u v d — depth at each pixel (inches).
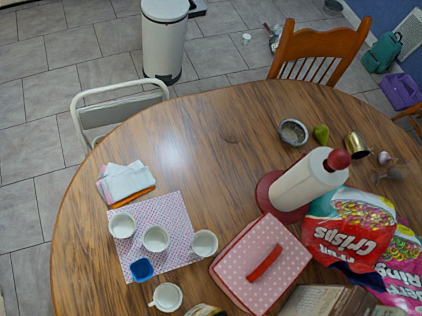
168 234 32.84
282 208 35.15
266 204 36.34
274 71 45.01
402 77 79.58
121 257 34.00
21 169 69.86
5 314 53.61
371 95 83.49
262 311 28.19
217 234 35.54
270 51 88.45
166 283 30.89
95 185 37.05
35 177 69.18
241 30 91.72
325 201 35.26
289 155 40.18
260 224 31.85
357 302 22.16
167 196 37.13
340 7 97.26
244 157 39.78
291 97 44.27
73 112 43.11
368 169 39.80
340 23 96.41
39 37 87.87
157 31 63.53
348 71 86.96
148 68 77.95
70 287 32.51
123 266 33.60
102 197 36.90
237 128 41.56
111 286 32.76
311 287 29.75
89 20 91.34
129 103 44.18
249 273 29.90
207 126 41.49
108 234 35.11
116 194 35.98
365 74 86.90
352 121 43.05
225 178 38.47
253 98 43.83
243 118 42.29
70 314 31.34
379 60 82.66
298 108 43.49
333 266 30.22
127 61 84.32
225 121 41.95
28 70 82.28
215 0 97.62
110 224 33.33
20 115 76.00
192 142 40.37
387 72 87.92
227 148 40.22
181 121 41.64
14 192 67.51
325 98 44.58
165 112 42.15
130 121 41.37
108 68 83.05
